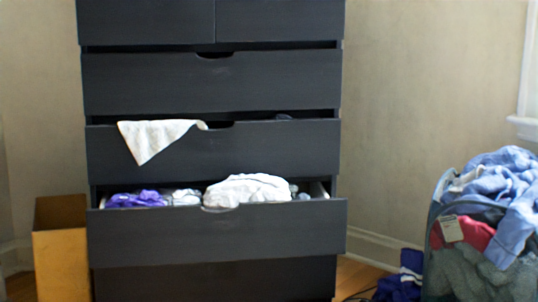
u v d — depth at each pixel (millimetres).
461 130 2716
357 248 3088
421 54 2739
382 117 2898
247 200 2381
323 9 2332
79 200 2787
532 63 2489
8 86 2790
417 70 2763
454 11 2626
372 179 2992
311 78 2405
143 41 2263
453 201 2276
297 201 2372
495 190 2314
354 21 2872
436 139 2783
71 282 2544
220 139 2409
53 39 2763
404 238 2968
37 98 2818
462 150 2732
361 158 2999
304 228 2403
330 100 2436
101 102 2332
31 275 2942
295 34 2343
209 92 2371
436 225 2325
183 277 2524
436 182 2825
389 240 2998
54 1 2723
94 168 2379
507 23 2526
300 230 2403
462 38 2632
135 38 2257
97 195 2508
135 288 2511
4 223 2916
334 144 2470
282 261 2559
